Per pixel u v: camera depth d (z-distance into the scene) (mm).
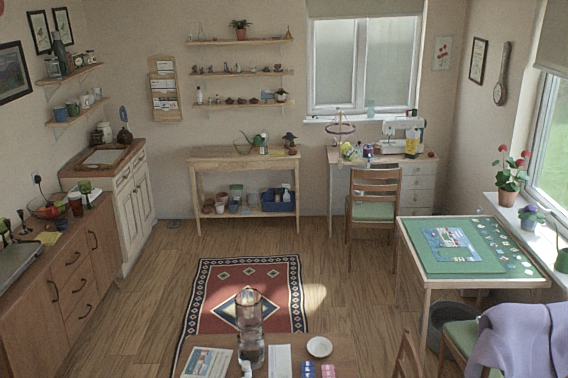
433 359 2962
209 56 4179
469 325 2530
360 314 3361
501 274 2553
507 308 1937
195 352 1997
